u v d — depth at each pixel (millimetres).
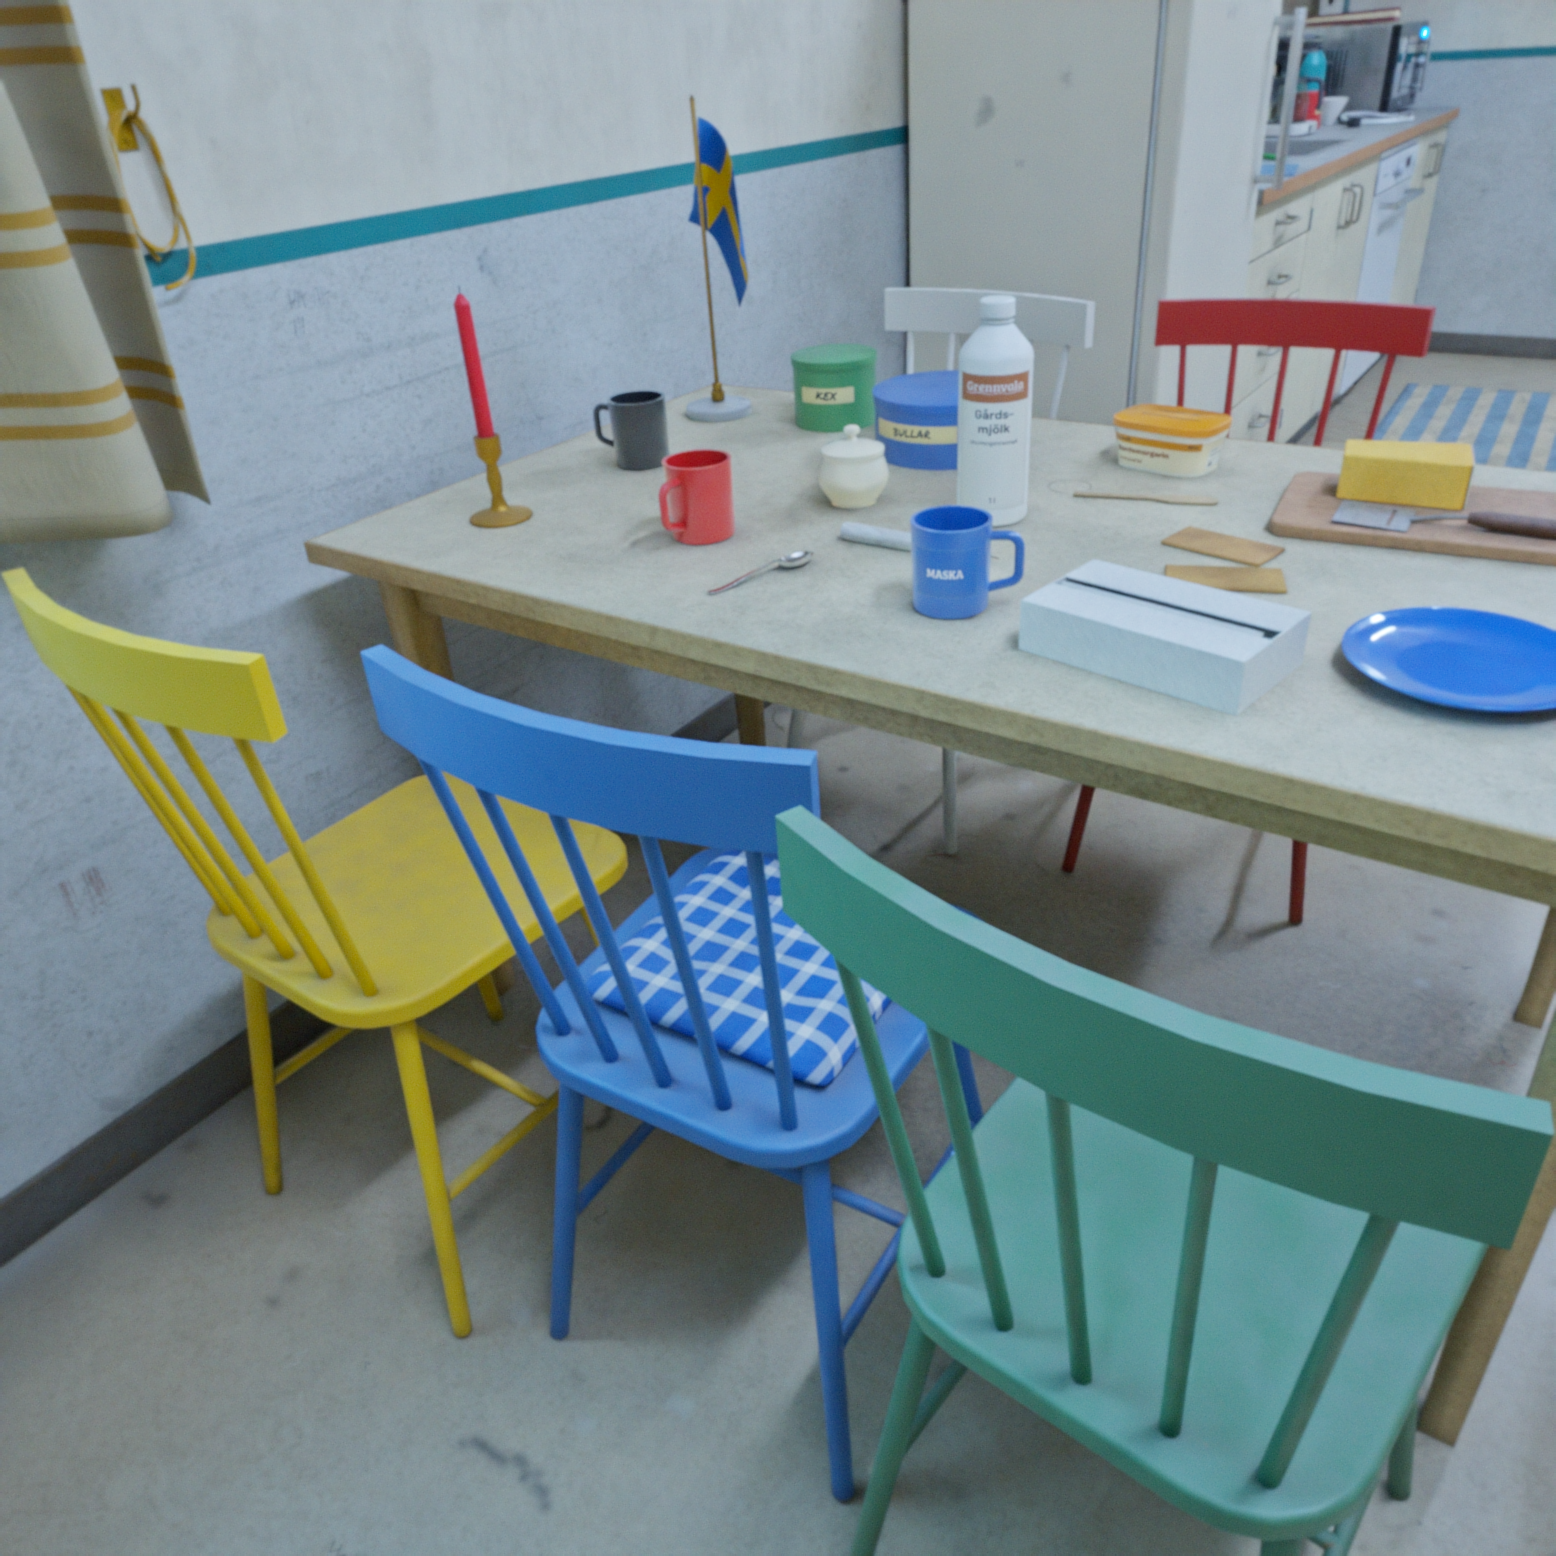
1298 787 922
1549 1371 1286
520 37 1719
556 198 1845
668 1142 1625
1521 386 4533
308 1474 1267
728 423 1880
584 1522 1210
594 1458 1264
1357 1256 572
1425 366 4861
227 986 1702
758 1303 1409
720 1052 1128
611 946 966
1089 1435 810
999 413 1350
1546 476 1461
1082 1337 787
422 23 1587
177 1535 1221
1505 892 941
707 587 1312
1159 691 1047
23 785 1403
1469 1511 1171
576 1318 1406
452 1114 1691
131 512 1259
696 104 2047
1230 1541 1160
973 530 1153
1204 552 1308
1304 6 4686
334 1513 1231
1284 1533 757
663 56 1957
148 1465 1285
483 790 913
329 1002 1221
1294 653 1055
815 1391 1313
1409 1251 906
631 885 2133
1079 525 1409
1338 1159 529
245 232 1460
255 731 976
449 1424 1305
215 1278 1481
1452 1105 496
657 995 1157
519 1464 1263
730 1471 1245
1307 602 1190
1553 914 1624
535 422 1921
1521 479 1457
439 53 1618
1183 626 1042
